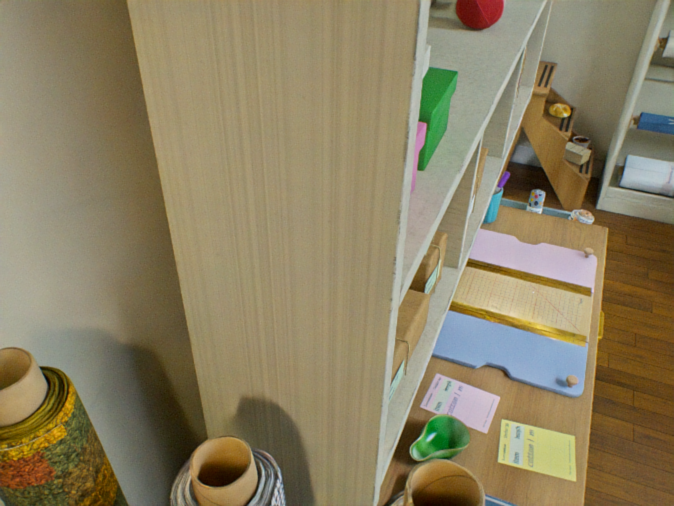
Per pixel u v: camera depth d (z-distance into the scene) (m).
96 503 0.492
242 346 0.572
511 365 1.242
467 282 1.448
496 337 1.304
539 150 3.157
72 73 0.483
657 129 3.076
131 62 0.544
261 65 0.394
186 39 0.405
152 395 0.715
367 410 0.555
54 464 0.446
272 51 0.385
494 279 1.458
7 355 0.454
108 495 0.514
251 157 0.440
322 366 0.544
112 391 0.638
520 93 1.469
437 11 1.102
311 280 0.488
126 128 0.559
